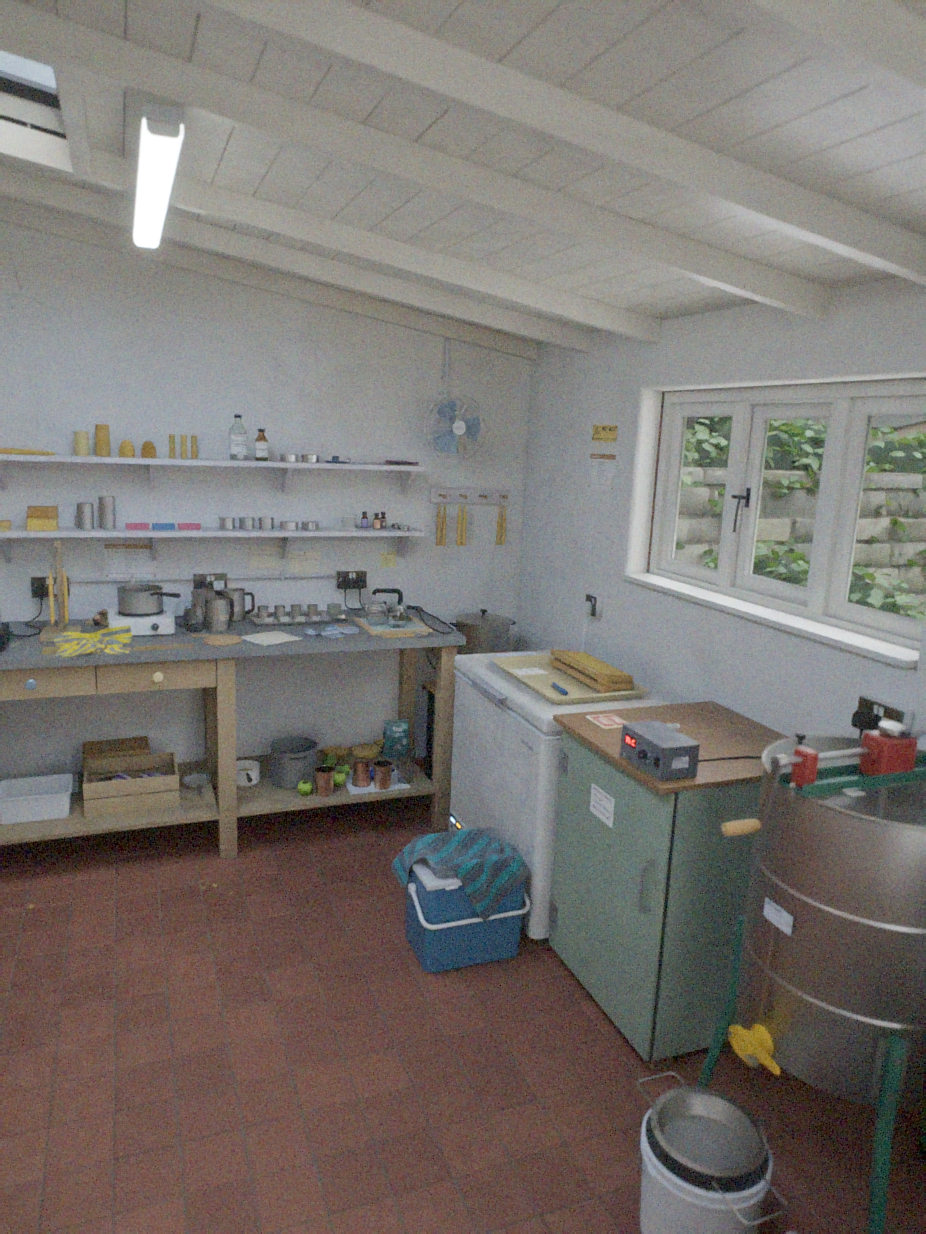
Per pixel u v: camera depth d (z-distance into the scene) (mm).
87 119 2229
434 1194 2027
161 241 3500
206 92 1789
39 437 3534
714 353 2949
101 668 3213
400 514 4163
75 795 3614
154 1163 2080
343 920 3136
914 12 1176
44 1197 1979
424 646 3637
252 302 3725
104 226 3417
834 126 1528
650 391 3385
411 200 2381
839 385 2582
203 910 3164
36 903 3165
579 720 2729
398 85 1507
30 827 3318
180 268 3584
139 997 2673
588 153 1642
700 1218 1796
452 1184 2055
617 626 3592
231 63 1736
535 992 2776
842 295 2423
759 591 2977
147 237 2679
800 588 2802
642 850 2384
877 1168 1741
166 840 3679
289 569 4015
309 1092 2320
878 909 1686
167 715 3954
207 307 3664
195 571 3868
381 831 3843
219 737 3428
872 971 1711
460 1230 1939
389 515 4144
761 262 2344
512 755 3079
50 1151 2103
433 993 2749
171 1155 2105
